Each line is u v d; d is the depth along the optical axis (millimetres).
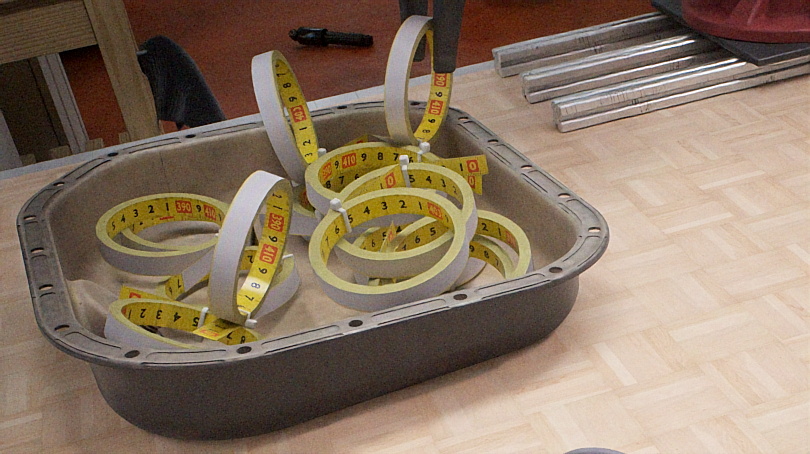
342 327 542
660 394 569
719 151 801
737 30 899
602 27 995
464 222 624
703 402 559
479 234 657
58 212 701
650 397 568
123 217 723
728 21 909
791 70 895
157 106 1916
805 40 879
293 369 552
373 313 551
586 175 794
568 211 641
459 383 599
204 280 728
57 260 626
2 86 2473
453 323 576
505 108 919
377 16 4511
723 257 676
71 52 4606
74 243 718
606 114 864
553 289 597
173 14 4904
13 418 622
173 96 1902
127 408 571
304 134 782
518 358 612
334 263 726
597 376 589
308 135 781
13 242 816
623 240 708
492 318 585
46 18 1799
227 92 3961
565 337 623
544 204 663
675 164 792
